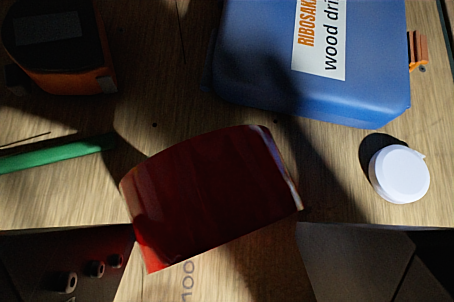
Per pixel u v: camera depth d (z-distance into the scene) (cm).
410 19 31.2
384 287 7.3
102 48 21.1
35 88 23.1
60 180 21.2
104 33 23.5
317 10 24.2
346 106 22.4
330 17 24.2
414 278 6.2
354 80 22.5
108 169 22.0
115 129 23.0
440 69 29.6
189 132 23.8
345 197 23.9
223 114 24.7
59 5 21.1
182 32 26.7
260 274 21.2
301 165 24.2
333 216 23.3
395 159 24.0
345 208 23.6
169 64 25.5
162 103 24.2
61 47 20.1
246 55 21.9
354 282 8.8
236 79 21.4
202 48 26.4
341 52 23.2
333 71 22.5
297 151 24.6
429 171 25.8
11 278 5.9
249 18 23.0
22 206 20.3
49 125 22.4
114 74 23.0
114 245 11.9
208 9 27.9
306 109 23.5
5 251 5.8
